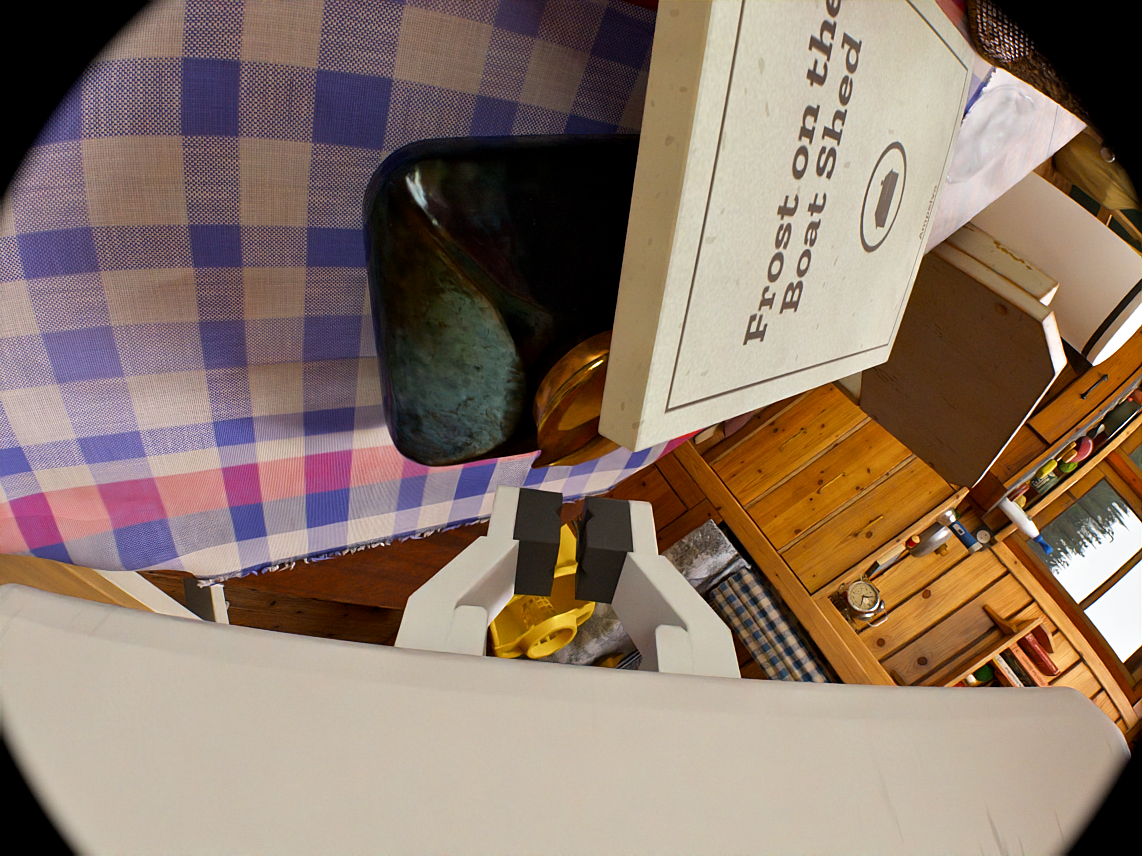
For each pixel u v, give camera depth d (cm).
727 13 9.4
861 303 19.8
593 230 14.9
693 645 9.1
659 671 8.6
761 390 17.0
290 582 27.9
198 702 6.4
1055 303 140.9
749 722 7.3
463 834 5.9
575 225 14.7
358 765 6.2
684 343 13.1
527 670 7.6
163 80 10.4
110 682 6.4
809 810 6.5
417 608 8.9
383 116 13.6
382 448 23.4
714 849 6.0
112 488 18.1
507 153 13.8
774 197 13.0
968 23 19.2
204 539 22.3
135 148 11.2
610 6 13.9
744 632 165.9
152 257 13.3
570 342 15.4
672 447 36.0
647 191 11.3
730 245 12.6
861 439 198.0
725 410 16.0
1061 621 181.3
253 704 6.6
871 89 14.1
